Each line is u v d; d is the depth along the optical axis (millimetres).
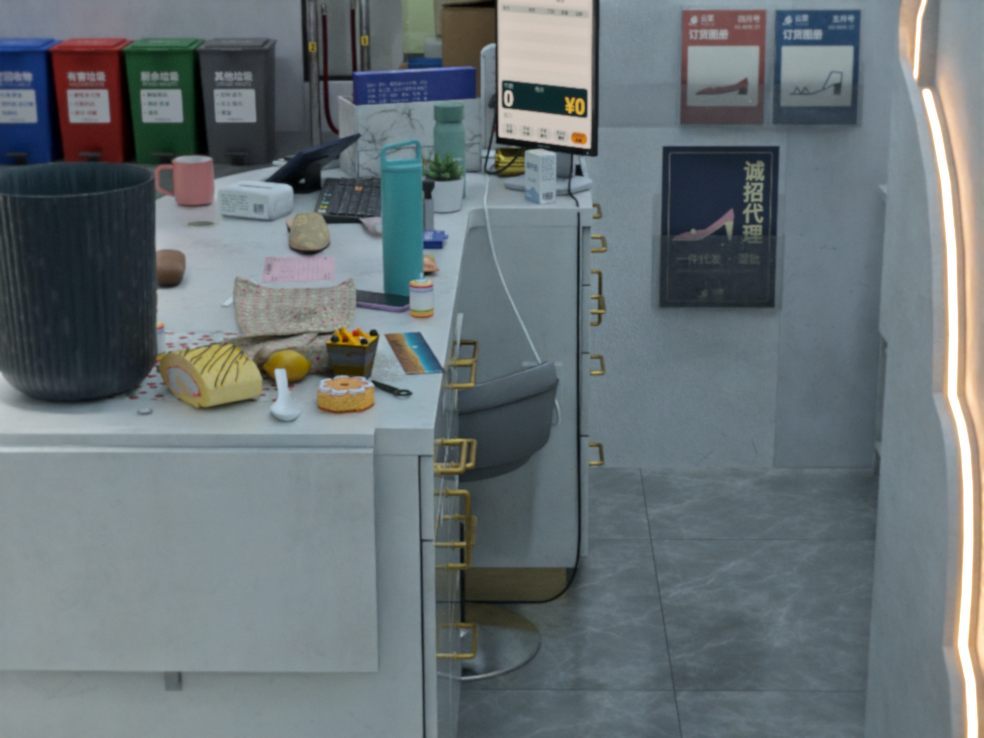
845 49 4641
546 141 4068
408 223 3170
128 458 2525
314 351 2768
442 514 2836
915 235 2944
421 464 2577
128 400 2674
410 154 4222
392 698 2672
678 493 4814
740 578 4289
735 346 4897
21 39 9259
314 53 8960
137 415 2609
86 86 9068
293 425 2564
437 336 2984
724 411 4951
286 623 2592
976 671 2744
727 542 4496
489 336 3999
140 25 9362
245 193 3802
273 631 2596
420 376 2778
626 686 3771
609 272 4846
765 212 4776
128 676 2671
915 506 2941
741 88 4673
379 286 3291
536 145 4088
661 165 4756
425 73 4191
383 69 9618
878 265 4824
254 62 9011
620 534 4548
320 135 9088
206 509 2544
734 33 4643
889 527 3156
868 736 3351
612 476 4937
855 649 3929
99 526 2555
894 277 3116
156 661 2613
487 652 3874
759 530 4568
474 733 3585
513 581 4167
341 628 2592
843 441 4968
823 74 4656
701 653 3914
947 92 2979
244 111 9091
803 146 4738
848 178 4759
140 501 2543
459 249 3557
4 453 2527
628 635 4000
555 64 4004
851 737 3562
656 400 4946
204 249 3568
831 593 4205
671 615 4097
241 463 2524
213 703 2681
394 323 3059
